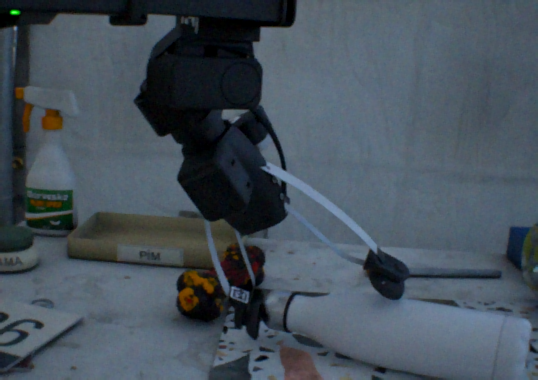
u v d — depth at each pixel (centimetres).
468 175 124.1
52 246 99.1
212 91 49.9
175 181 126.9
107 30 119.7
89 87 122.0
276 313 69.3
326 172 124.9
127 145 125.2
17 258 86.2
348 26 118.6
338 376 64.4
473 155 123.3
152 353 67.3
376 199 125.8
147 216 108.8
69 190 102.8
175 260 93.5
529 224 126.3
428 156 124.5
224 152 55.8
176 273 91.7
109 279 87.4
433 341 61.5
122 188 126.3
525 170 124.3
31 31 121.2
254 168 58.3
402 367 63.7
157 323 74.8
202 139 56.4
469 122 123.1
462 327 61.2
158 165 126.7
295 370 65.2
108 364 64.0
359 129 123.1
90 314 75.6
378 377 64.5
